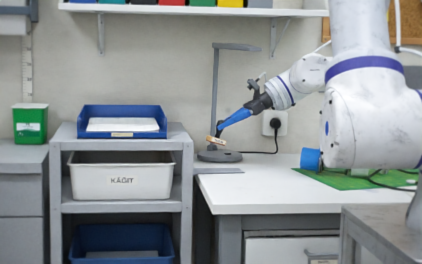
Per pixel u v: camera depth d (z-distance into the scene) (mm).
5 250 1900
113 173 1919
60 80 2239
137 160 2265
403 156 1270
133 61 2260
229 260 1711
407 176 2010
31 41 2202
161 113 2144
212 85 2225
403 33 2354
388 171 2041
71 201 1917
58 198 1883
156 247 2318
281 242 1727
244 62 2309
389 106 1261
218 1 1972
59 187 1878
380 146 1255
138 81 2273
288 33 2313
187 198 1930
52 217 1889
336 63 1328
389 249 1274
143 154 2266
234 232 1701
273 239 1723
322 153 1351
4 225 1889
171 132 2059
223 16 2276
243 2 2052
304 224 1735
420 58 2388
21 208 1888
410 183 1903
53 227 1893
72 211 1895
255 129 2351
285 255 1734
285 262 1736
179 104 2303
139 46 2255
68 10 2004
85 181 1914
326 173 2027
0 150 2025
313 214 1734
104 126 2012
